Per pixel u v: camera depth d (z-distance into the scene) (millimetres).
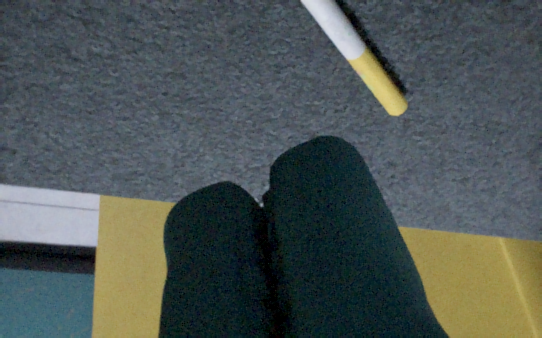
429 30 248
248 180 301
